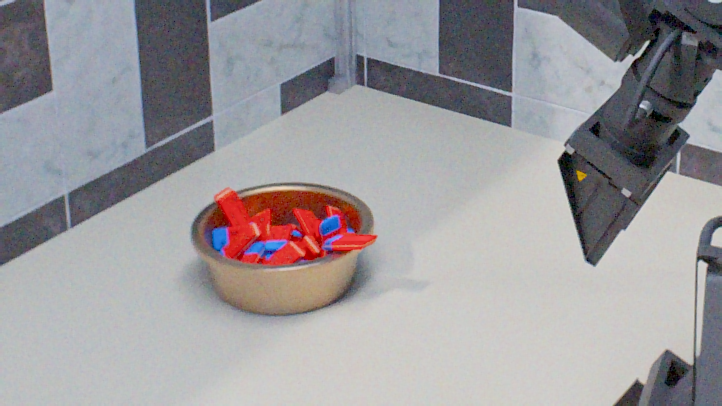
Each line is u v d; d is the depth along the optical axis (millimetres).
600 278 1537
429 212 1654
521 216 1654
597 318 1467
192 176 1712
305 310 1453
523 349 1413
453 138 1830
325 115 1878
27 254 1539
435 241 1595
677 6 1140
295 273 1413
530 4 1792
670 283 1533
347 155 1777
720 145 1721
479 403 1331
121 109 1619
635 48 1170
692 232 1634
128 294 1476
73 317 1435
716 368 726
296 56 1872
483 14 1831
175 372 1358
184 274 1515
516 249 1586
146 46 1633
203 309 1456
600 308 1484
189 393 1329
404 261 1554
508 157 1788
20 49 1477
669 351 1086
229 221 1516
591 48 1768
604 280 1534
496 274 1537
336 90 1936
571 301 1494
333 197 1553
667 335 1444
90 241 1568
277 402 1322
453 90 1891
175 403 1315
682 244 1609
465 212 1657
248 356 1385
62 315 1437
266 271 1407
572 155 1200
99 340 1400
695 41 1143
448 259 1562
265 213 1539
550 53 1799
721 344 730
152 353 1384
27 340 1396
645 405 1029
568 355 1406
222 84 1758
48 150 1538
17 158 1504
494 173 1747
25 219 1531
